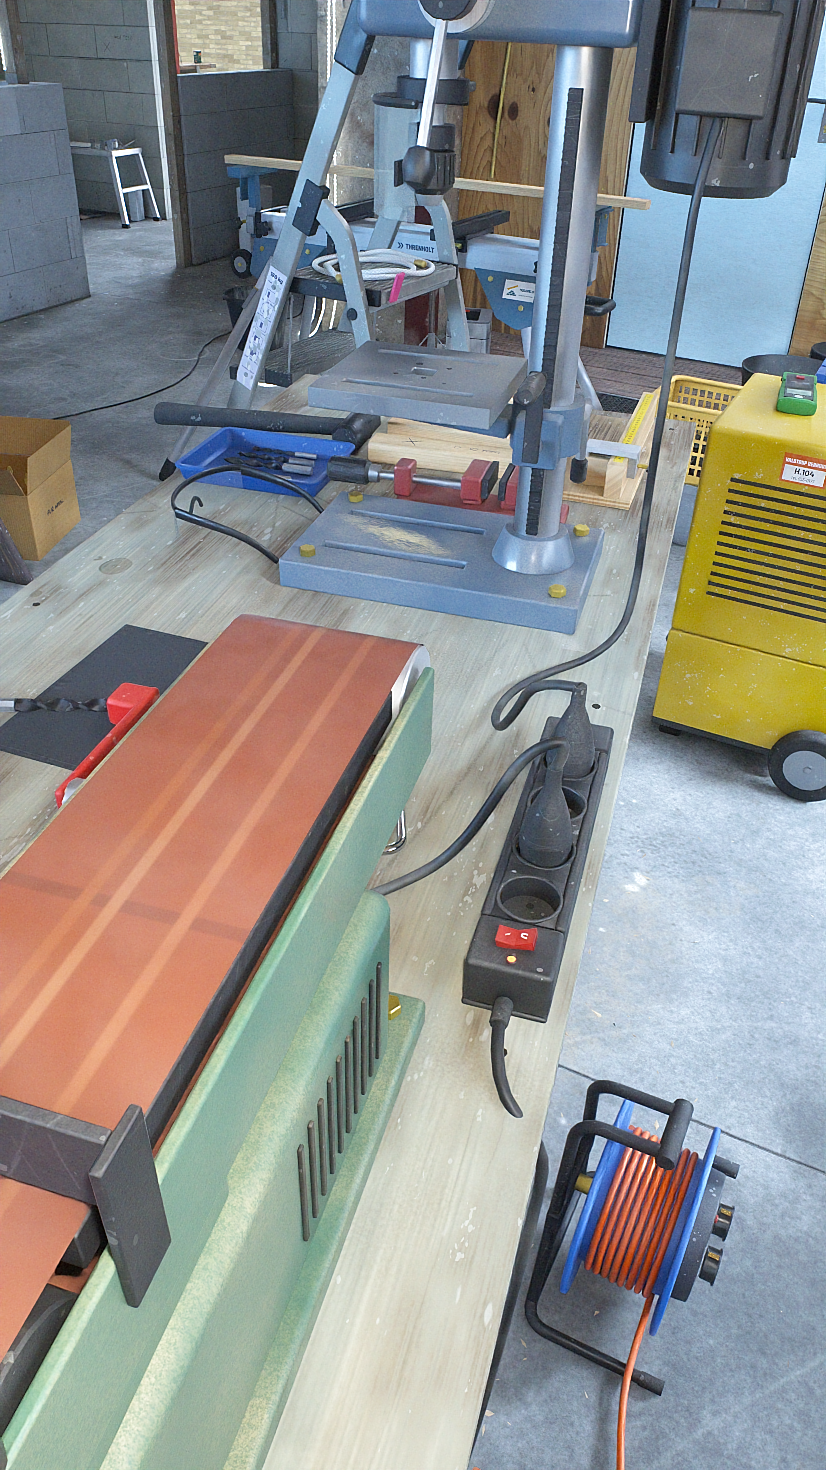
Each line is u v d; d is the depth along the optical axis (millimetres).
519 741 895
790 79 787
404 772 515
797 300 4536
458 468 1387
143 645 998
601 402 4349
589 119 856
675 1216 1185
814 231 4366
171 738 464
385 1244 530
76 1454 278
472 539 1148
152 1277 299
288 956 384
